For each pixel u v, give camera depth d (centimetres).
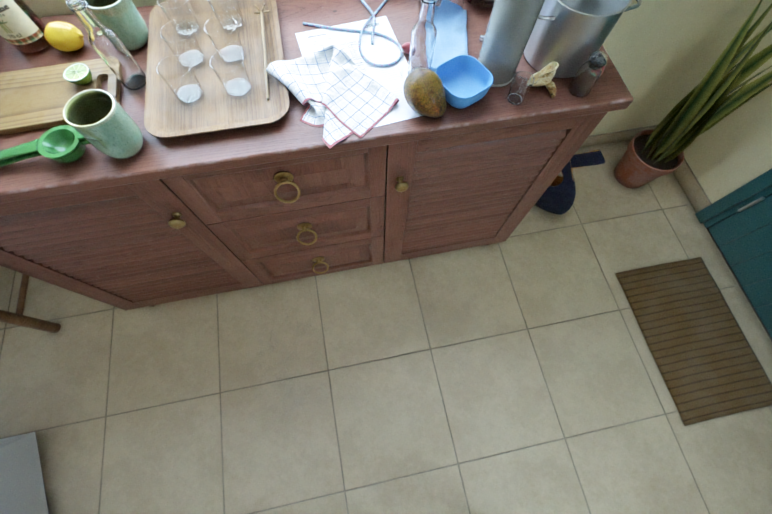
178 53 77.0
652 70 139.5
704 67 144.0
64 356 137.9
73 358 137.7
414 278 152.6
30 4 79.9
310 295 148.9
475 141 81.8
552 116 75.3
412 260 155.6
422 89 66.2
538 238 160.9
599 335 145.6
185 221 87.9
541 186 108.9
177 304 146.2
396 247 130.2
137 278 112.1
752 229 145.7
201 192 79.7
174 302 146.5
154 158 67.5
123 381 135.2
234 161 68.5
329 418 132.2
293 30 80.8
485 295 150.6
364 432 130.7
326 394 135.1
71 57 76.3
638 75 140.5
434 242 134.0
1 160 64.9
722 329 146.9
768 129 134.4
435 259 156.0
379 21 82.4
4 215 72.9
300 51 78.5
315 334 143.1
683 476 127.9
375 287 150.8
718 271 157.0
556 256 157.9
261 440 129.0
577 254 158.5
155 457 126.3
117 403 132.4
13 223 76.2
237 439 128.9
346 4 84.3
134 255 98.6
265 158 69.5
